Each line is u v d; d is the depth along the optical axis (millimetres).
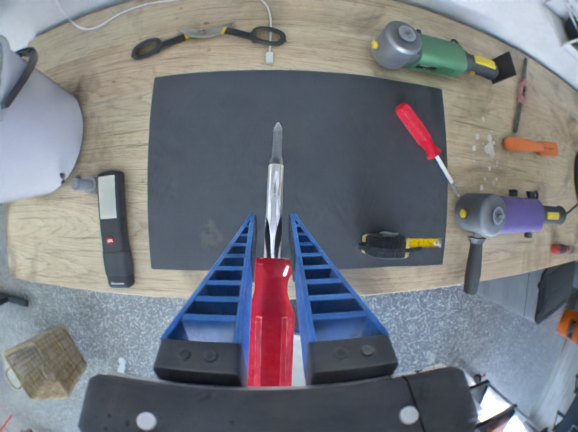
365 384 68
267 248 169
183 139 420
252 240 147
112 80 399
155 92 408
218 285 112
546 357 1682
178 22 397
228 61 413
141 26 391
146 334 1358
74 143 376
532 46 411
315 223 448
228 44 410
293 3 408
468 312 1493
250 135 427
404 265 467
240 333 88
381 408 60
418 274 472
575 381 1299
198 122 419
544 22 292
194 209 432
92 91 397
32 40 358
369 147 443
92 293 1314
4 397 1321
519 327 1568
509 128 461
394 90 436
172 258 437
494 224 382
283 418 59
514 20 350
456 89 444
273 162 178
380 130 441
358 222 453
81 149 407
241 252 142
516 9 308
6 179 233
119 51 393
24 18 280
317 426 57
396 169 449
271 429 56
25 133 238
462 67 378
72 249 422
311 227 448
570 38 235
